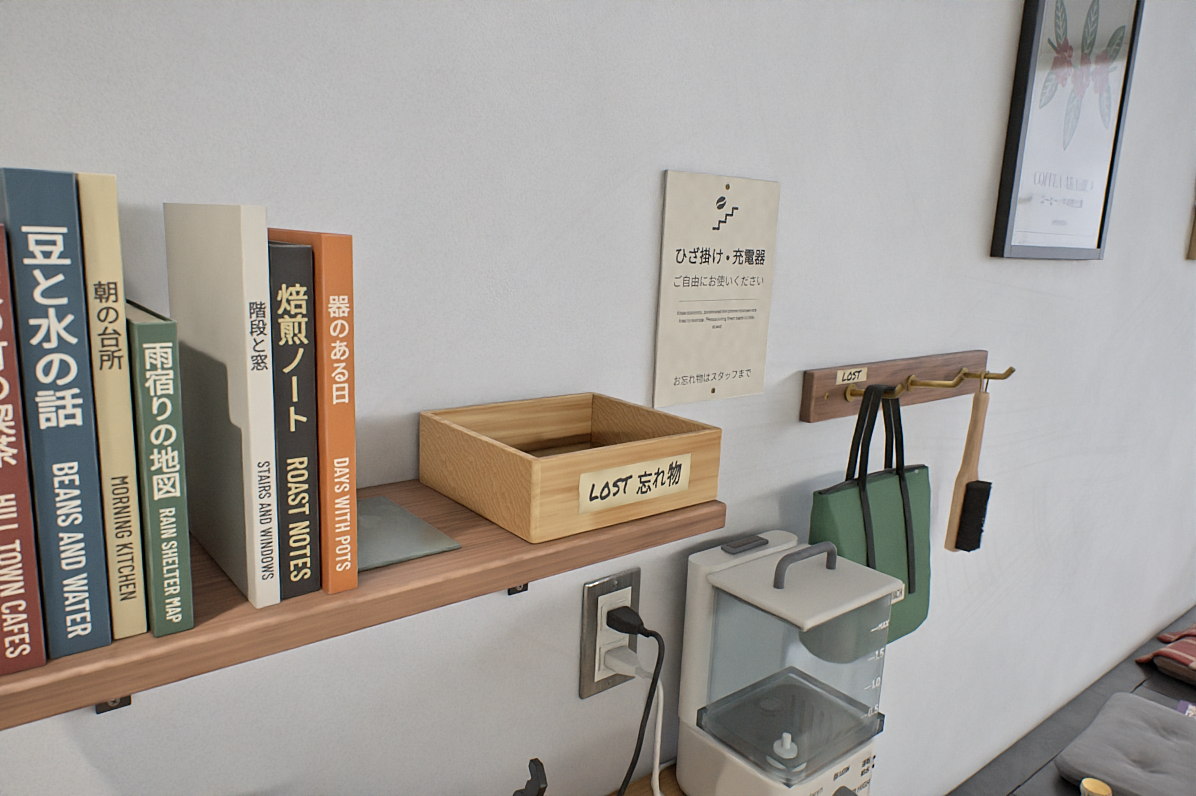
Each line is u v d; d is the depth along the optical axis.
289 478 0.424
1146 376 1.649
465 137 0.623
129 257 0.498
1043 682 1.595
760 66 0.807
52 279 0.342
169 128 0.499
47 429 0.350
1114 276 1.455
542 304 0.695
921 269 1.056
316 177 0.559
